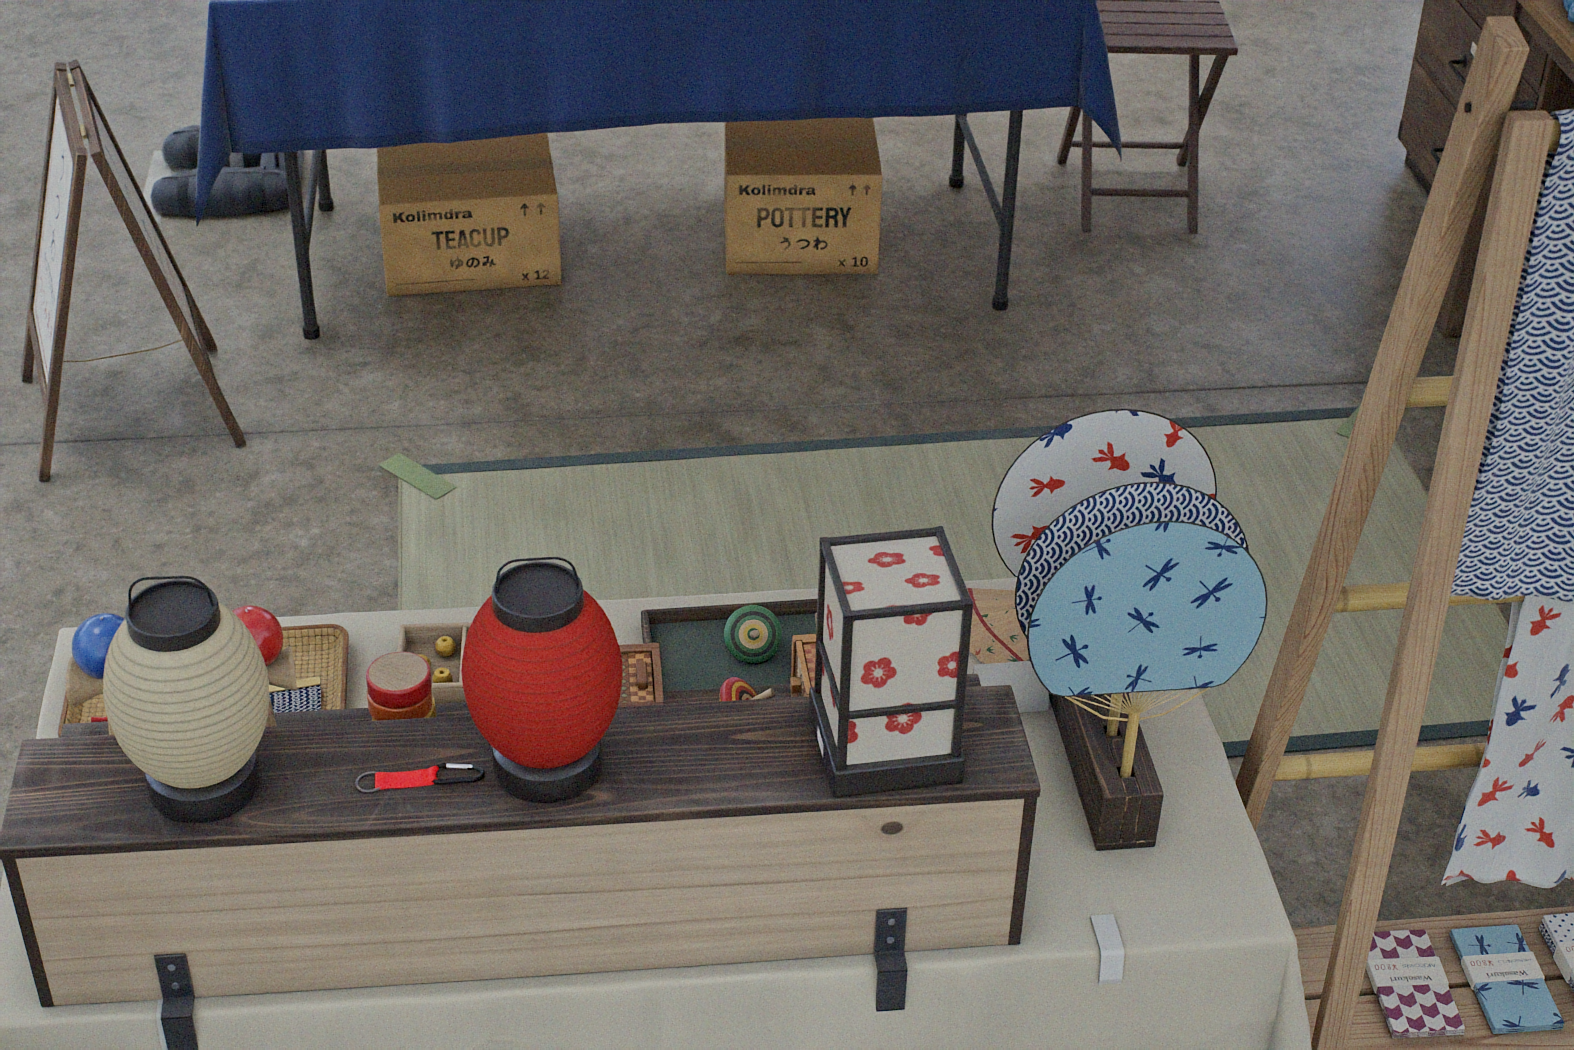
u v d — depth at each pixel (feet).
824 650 6.513
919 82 13.110
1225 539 6.663
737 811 6.430
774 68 12.974
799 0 12.790
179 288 13.214
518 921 6.610
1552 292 6.062
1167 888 7.096
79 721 7.606
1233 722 11.191
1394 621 11.856
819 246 14.557
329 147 13.001
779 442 13.103
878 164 14.381
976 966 6.842
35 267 13.111
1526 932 8.746
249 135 12.859
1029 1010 6.985
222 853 6.332
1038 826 7.315
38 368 12.835
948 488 12.766
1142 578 6.717
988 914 6.800
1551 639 7.346
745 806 6.425
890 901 6.722
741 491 12.709
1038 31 13.038
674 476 12.823
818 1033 6.893
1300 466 12.994
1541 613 7.296
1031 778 6.532
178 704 6.006
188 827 6.315
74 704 6.722
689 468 12.887
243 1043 6.695
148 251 12.115
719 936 6.734
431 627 7.940
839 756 6.377
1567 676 7.469
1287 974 6.997
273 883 6.420
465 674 6.231
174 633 5.972
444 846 6.402
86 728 7.129
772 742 6.642
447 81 12.815
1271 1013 7.096
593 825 6.406
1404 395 6.427
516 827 6.379
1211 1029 7.063
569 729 6.186
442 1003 6.695
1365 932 7.185
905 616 6.137
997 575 12.127
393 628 8.079
